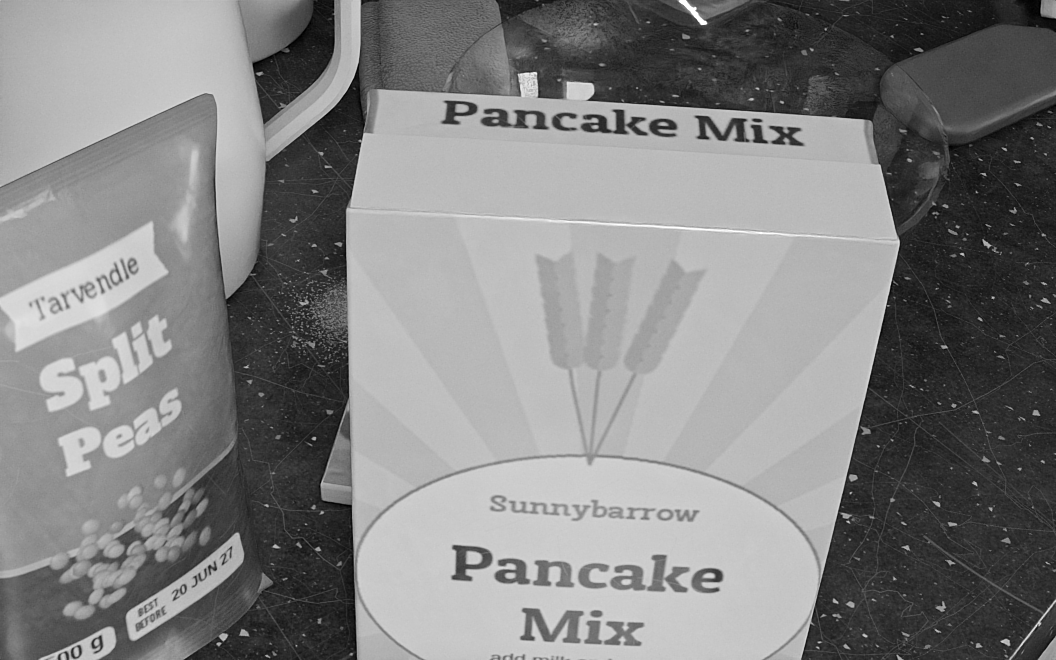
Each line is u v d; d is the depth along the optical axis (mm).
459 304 399
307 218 695
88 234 433
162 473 472
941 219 721
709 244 387
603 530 444
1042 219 724
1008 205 730
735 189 395
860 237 385
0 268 419
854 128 419
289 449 594
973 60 789
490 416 420
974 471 603
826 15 846
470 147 402
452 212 383
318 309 652
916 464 605
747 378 411
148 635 511
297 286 662
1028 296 682
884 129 769
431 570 456
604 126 413
